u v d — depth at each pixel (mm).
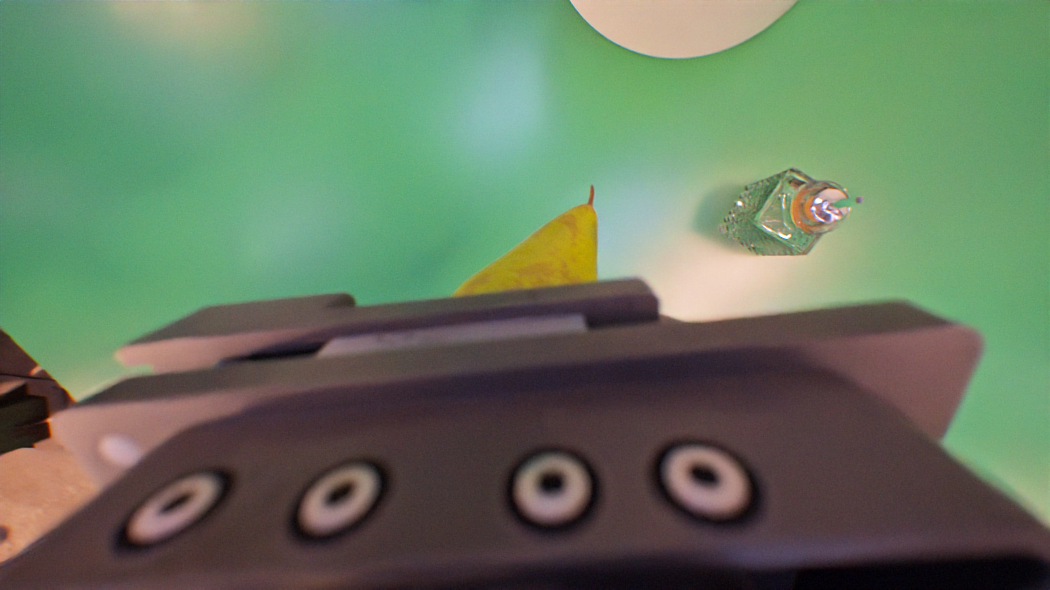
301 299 70
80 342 446
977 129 327
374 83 371
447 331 55
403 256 393
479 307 56
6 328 453
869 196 342
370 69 370
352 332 57
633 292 55
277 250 406
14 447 1311
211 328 61
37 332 450
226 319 64
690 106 346
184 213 410
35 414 1355
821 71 332
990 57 319
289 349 58
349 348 54
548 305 55
